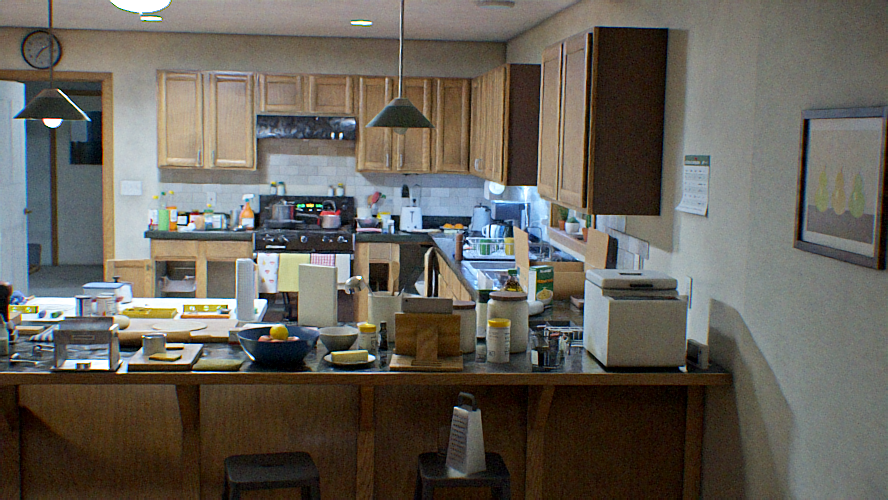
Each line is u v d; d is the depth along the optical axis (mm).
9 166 8951
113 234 8568
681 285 4106
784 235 3150
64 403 3630
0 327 3578
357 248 8155
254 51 8524
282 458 3391
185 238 7997
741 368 3477
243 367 3484
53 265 12851
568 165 4684
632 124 4348
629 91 4332
